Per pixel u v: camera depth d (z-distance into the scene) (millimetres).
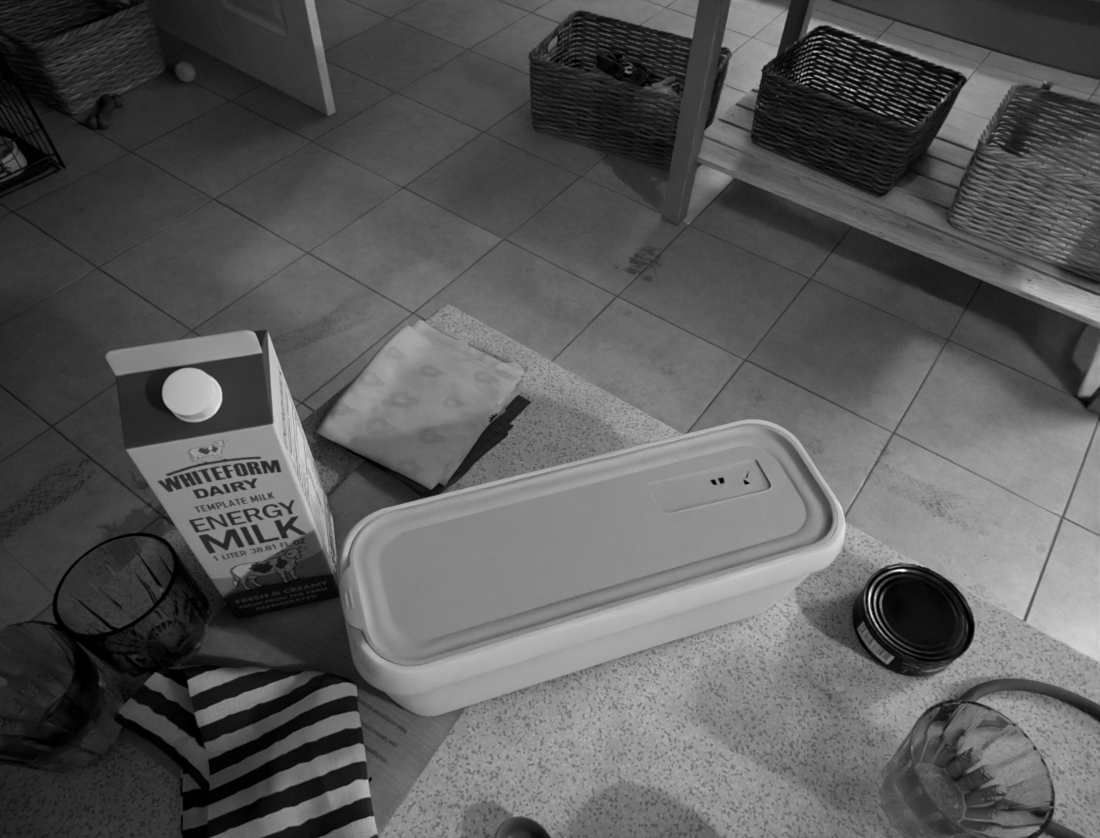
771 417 1957
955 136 2379
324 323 2104
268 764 543
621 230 2395
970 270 2000
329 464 728
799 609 655
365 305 2152
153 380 459
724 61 2535
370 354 2040
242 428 461
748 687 613
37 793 549
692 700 605
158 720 568
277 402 494
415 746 572
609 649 583
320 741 549
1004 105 2041
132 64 2736
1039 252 2013
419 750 571
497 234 2362
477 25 3166
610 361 2057
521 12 3249
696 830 549
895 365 2082
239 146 2590
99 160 2516
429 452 720
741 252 2349
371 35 3083
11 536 1677
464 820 547
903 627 616
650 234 2387
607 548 546
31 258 2219
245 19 2650
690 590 526
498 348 828
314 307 2139
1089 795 574
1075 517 1805
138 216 2350
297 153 2577
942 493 1833
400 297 2178
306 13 2433
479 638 498
